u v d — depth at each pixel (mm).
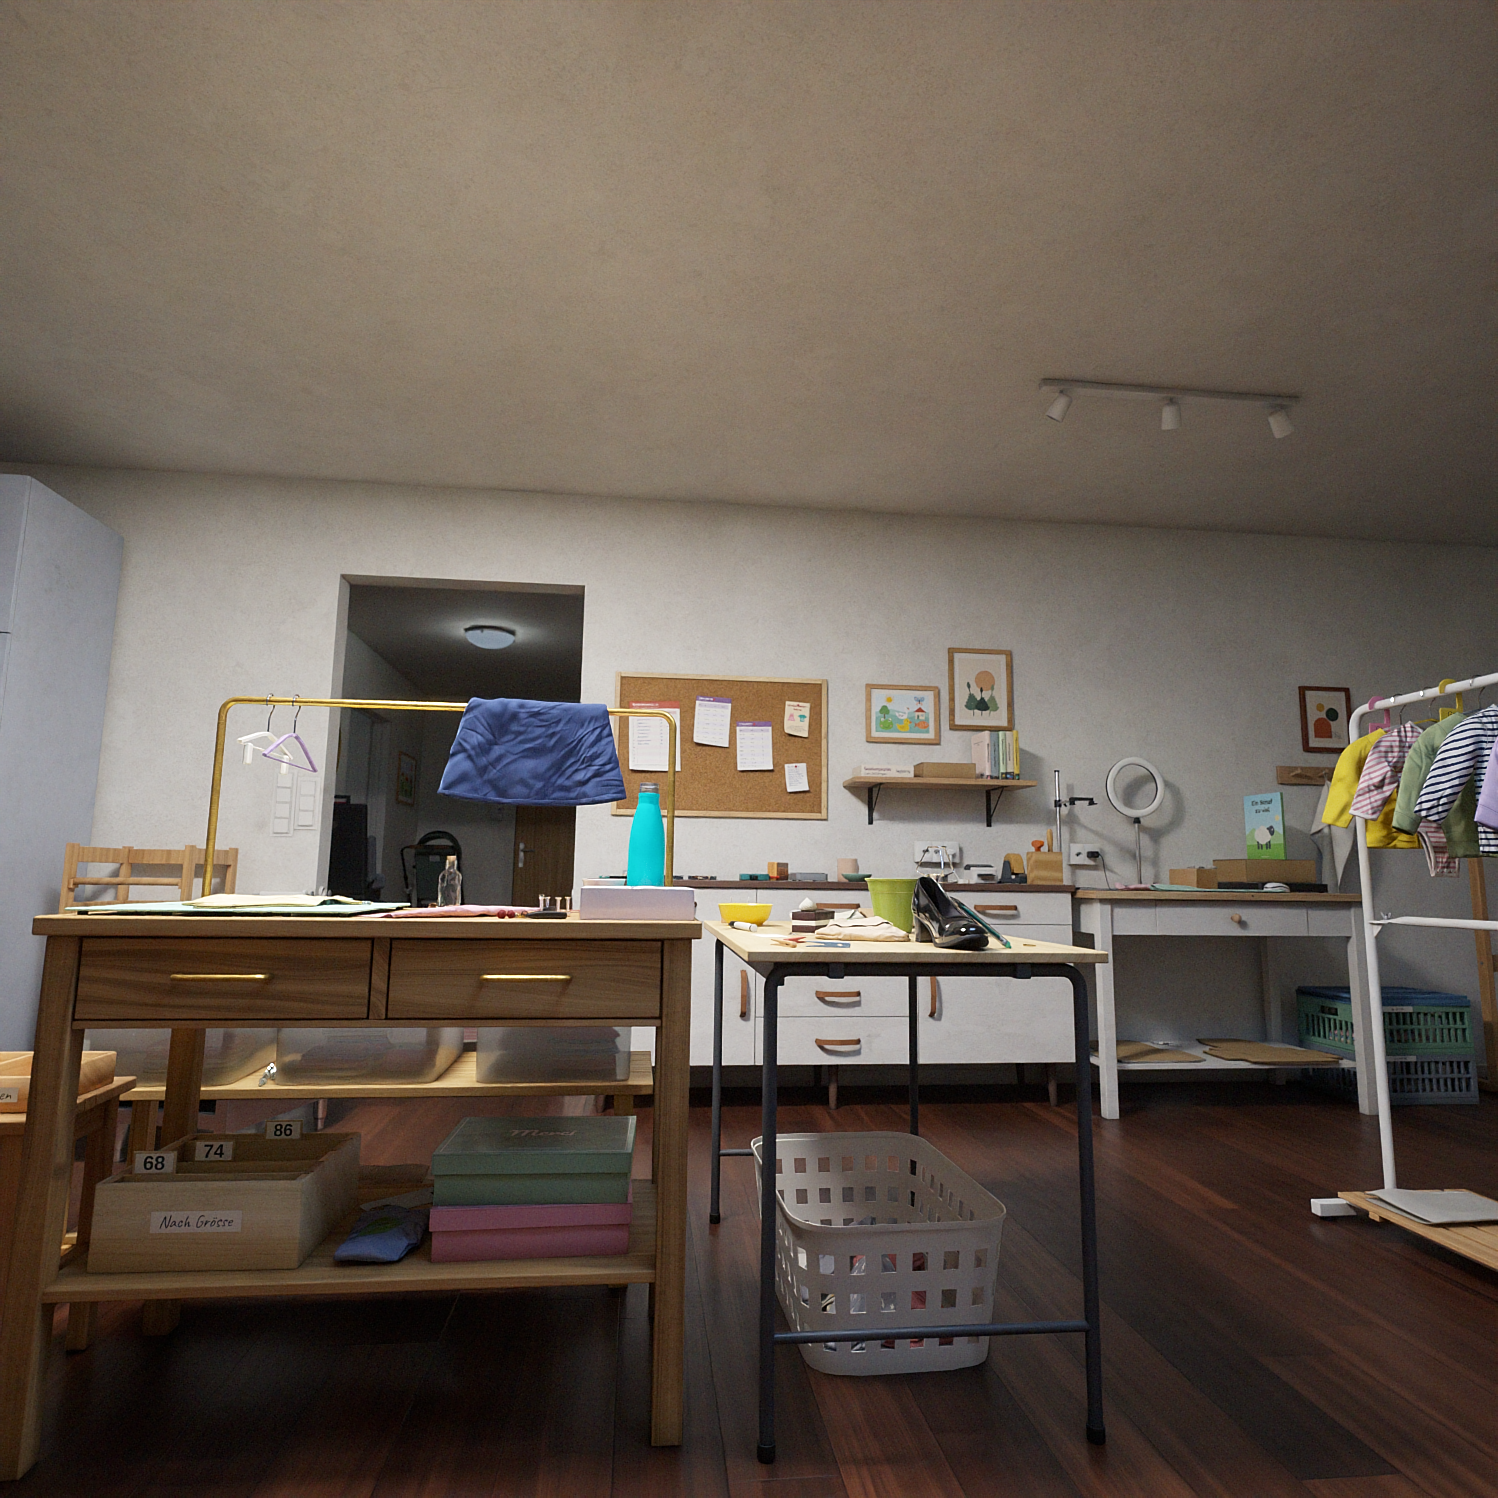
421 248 2447
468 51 1859
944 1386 1547
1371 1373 1606
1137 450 3534
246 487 3860
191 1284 1343
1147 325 2742
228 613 3781
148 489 3814
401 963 1427
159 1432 1391
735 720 3945
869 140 2070
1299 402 3131
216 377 3100
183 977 1358
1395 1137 3121
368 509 3904
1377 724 2450
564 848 8509
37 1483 1272
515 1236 1450
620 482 3884
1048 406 3216
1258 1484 1305
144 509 3801
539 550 3962
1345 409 3209
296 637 3799
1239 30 1791
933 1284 1597
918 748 4030
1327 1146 3002
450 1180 1459
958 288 2582
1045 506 4073
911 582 4131
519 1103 3424
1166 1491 1287
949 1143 2978
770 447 3550
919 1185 2081
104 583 3627
